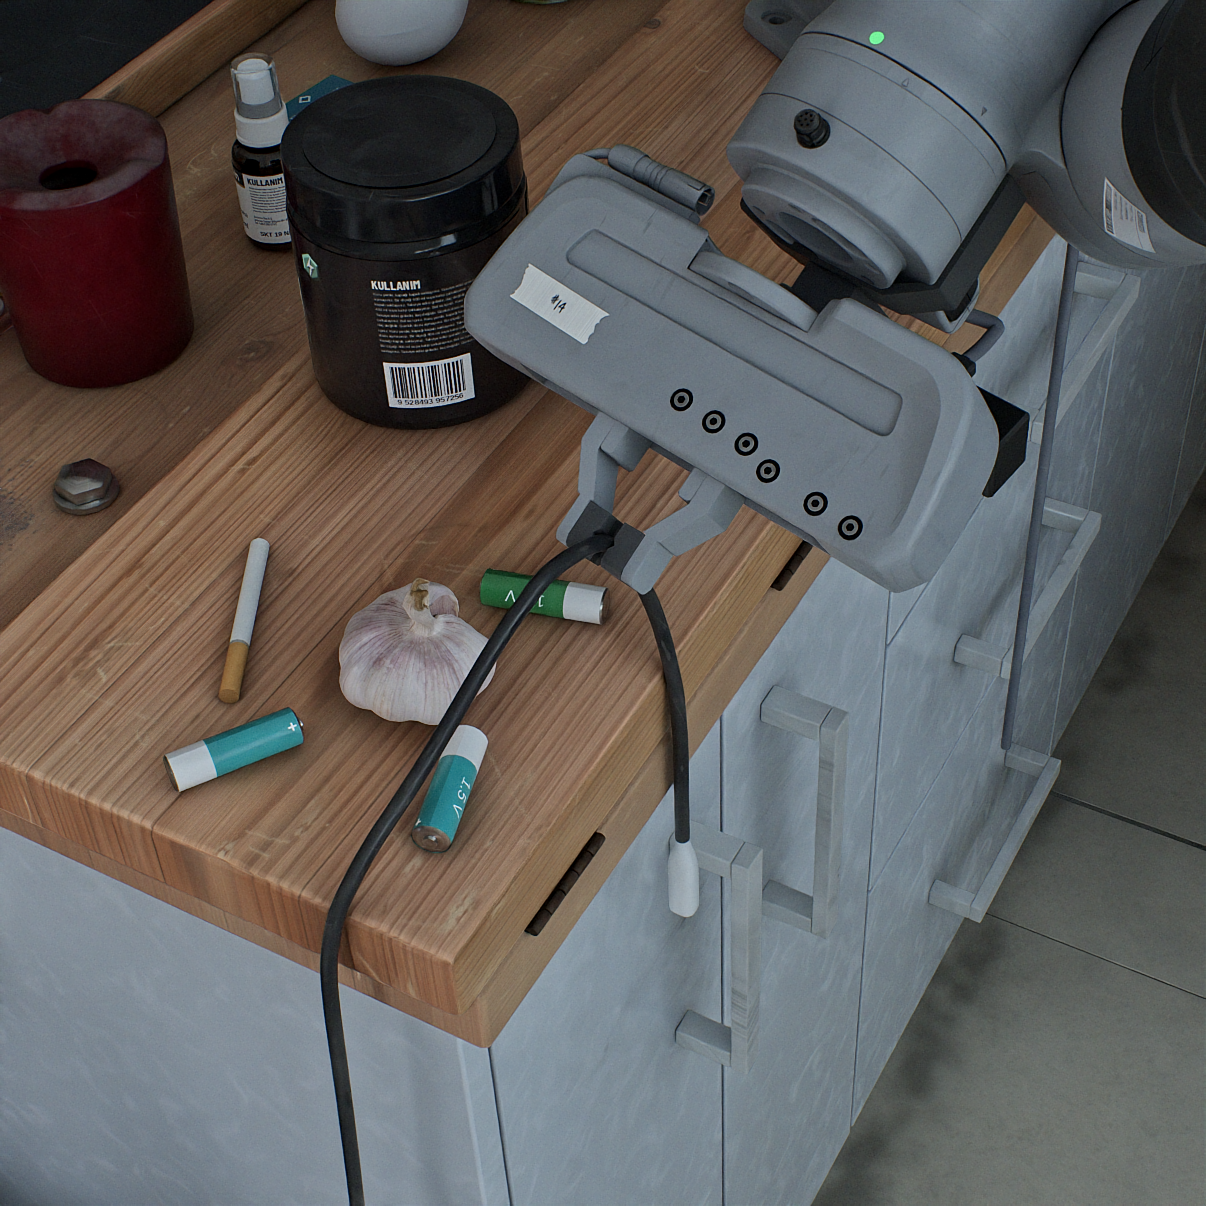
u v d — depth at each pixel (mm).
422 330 850
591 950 884
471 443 882
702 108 1071
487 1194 865
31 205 901
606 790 762
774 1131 1289
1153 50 650
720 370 712
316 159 832
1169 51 640
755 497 697
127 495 922
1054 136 725
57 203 901
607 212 744
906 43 691
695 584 813
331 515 852
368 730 764
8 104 1101
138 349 967
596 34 1203
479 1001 721
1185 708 1889
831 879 1049
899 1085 1616
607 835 778
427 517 849
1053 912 1730
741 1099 1191
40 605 821
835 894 1066
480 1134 836
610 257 743
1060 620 1594
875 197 689
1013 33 696
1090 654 1765
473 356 867
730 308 720
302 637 801
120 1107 1007
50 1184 1134
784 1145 1326
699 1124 1127
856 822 1225
